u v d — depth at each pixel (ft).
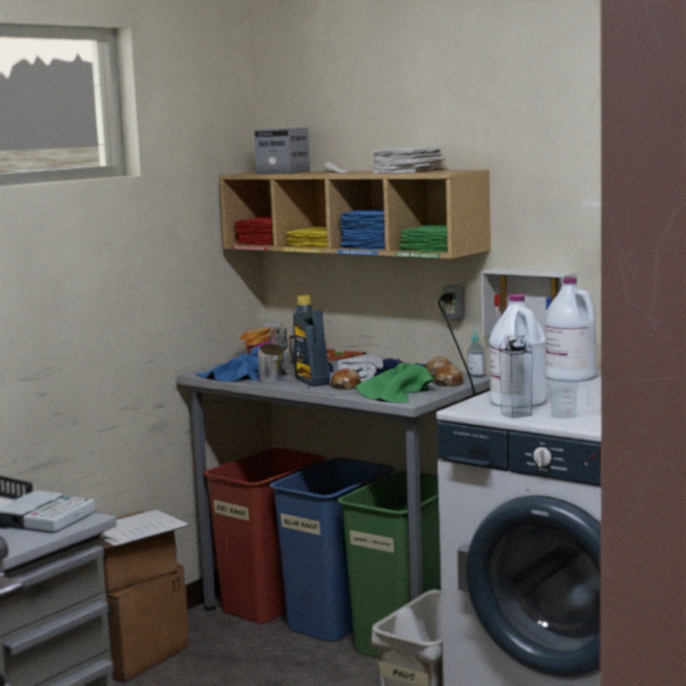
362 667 12.948
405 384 12.736
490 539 10.396
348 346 14.659
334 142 14.266
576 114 12.323
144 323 13.735
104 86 13.426
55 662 10.302
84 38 13.001
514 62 12.651
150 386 13.889
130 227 13.447
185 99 13.973
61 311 12.757
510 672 10.676
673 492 1.026
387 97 13.700
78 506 10.515
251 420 15.362
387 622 11.766
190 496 14.569
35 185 12.355
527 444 10.148
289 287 15.075
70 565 10.207
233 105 14.631
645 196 0.997
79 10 12.628
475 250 12.944
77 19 12.616
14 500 10.695
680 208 0.980
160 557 13.126
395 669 11.500
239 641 13.725
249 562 14.060
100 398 13.292
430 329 13.880
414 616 12.132
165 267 13.931
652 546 1.047
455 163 13.300
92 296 13.084
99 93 13.344
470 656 10.917
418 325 13.973
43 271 12.525
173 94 13.813
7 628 9.863
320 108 14.307
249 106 14.863
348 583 13.661
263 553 13.998
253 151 14.988
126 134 13.529
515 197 12.916
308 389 13.110
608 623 1.087
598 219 12.372
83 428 13.130
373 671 12.844
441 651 11.247
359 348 14.561
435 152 13.184
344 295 14.563
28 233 12.332
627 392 1.037
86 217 12.929
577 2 12.109
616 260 1.022
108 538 12.724
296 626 13.868
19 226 12.235
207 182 14.376
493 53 12.784
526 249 12.941
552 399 10.399
